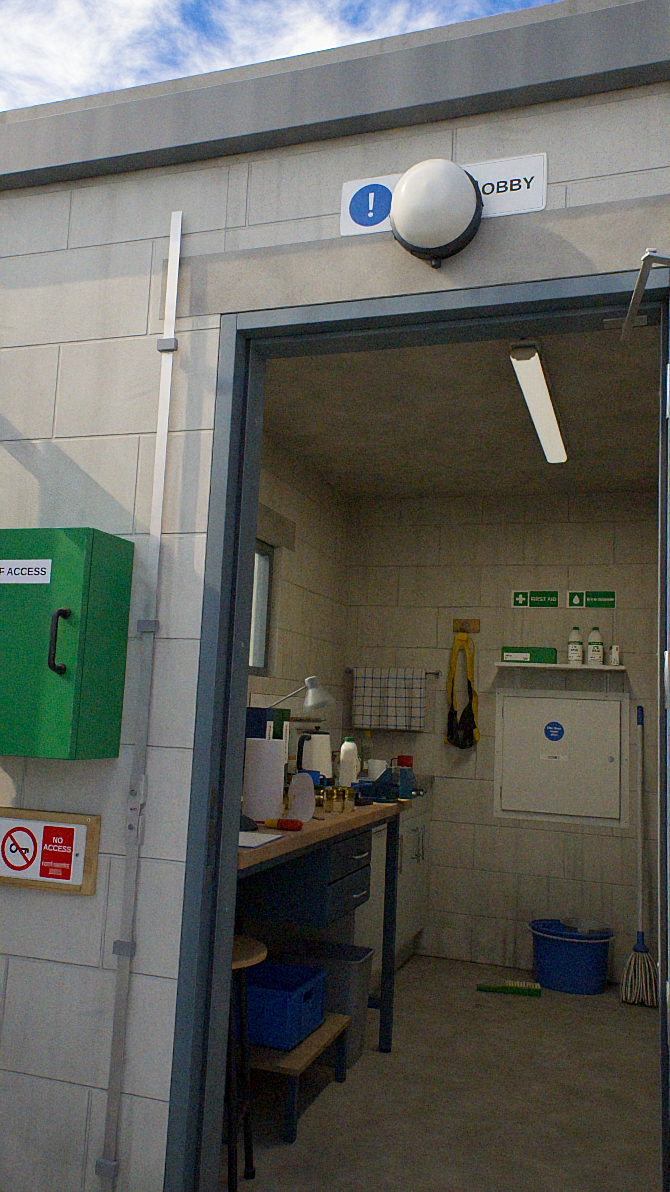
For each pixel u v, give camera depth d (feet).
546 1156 8.732
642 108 5.814
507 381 10.741
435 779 15.967
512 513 16.139
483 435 12.825
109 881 6.298
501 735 15.697
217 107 6.594
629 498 15.542
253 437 6.719
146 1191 5.931
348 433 13.021
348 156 6.432
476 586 16.174
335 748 16.202
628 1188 8.235
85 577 6.004
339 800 9.561
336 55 6.375
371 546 16.891
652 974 13.539
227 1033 6.790
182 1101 5.932
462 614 16.189
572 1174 8.422
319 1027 9.932
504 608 15.969
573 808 15.112
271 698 13.398
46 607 6.045
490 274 5.985
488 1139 9.009
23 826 6.470
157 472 6.543
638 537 15.413
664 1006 5.267
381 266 6.239
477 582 16.178
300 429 12.941
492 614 16.021
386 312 6.189
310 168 6.516
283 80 6.447
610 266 5.743
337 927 11.865
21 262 7.228
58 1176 6.136
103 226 7.023
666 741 5.446
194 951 6.037
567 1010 13.106
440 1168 8.393
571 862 15.090
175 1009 6.030
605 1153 8.863
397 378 10.804
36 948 6.409
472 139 6.152
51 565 6.075
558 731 15.341
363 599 16.808
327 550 15.805
